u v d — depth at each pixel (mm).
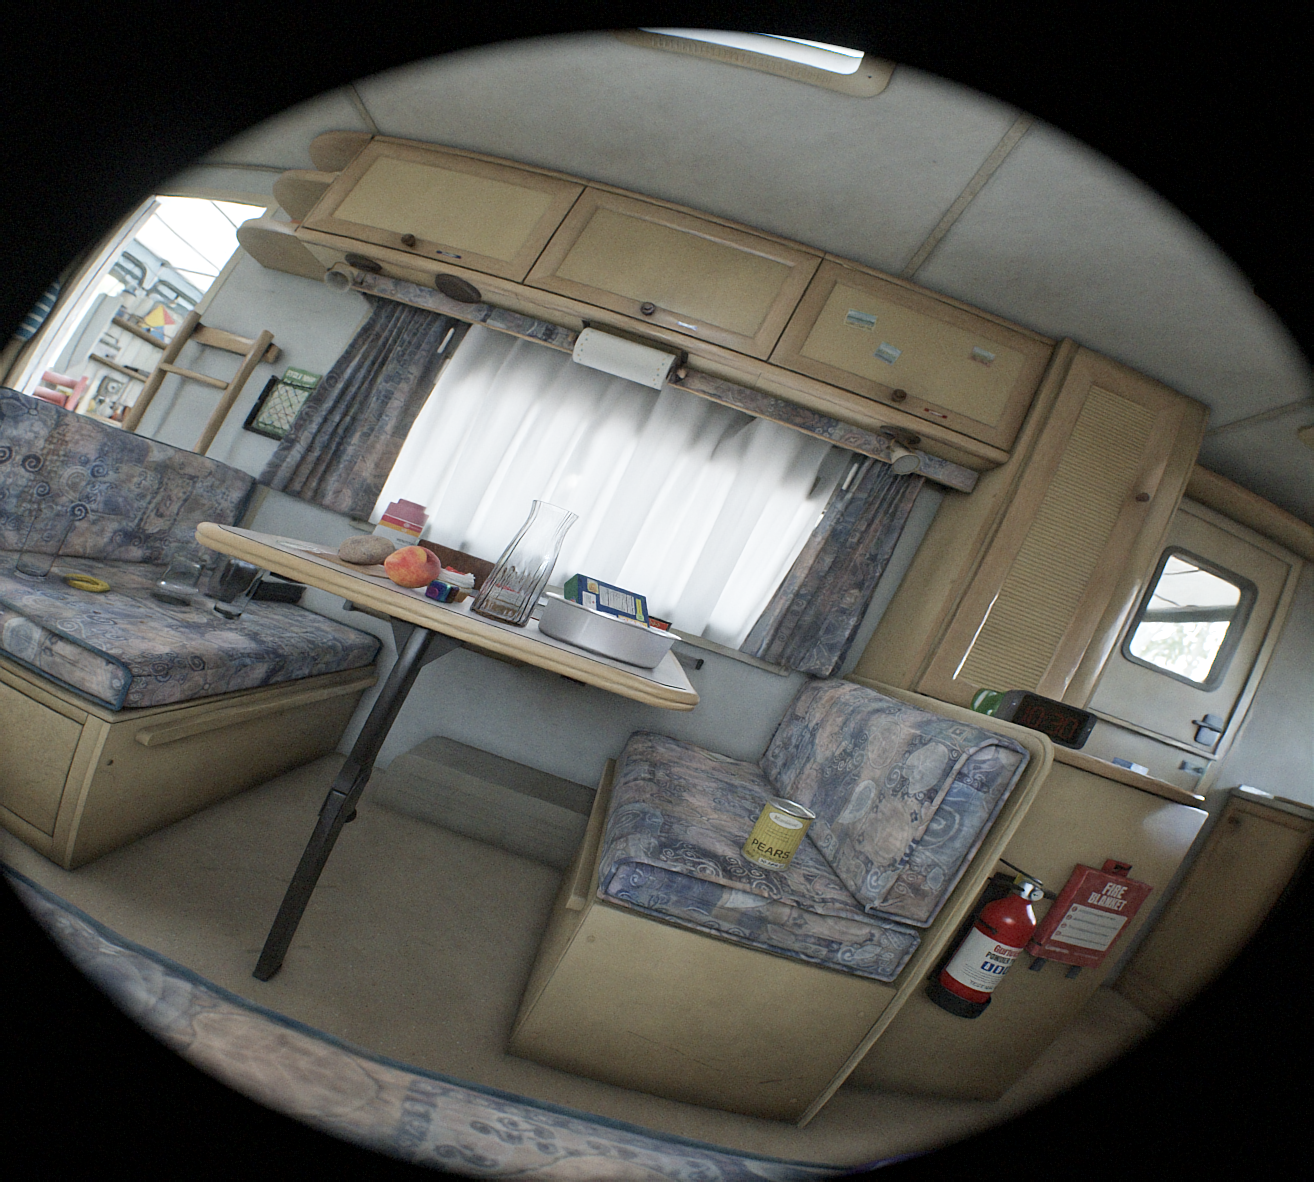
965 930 934
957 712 1067
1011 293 1309
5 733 785
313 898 1006
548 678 1706
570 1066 794
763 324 1407
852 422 1511
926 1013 940
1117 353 1360
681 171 1277
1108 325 1275
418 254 1402
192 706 967
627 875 801
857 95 880
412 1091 280
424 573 824
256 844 1099
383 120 1324
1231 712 1727
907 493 1603
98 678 792
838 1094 904
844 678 1692
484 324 1518
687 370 1523
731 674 1709
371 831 1328
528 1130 272
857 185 1145
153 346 3227
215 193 1688
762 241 1405
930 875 803
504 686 1705
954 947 934
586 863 979
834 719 1278
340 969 853
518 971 1012
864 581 1592
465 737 1705
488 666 1705
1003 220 1090
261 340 1595
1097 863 941
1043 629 1369
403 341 1583
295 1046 285
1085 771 942
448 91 1158
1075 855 941
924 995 940
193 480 1420
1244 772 1722
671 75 972
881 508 1592
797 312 1407
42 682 788
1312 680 1723
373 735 760
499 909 1198
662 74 975
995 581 1366
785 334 1407
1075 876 924
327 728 1570
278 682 1231
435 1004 853
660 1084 795
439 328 1570
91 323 2661
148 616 1037
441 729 1705
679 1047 795
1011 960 837
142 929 751
